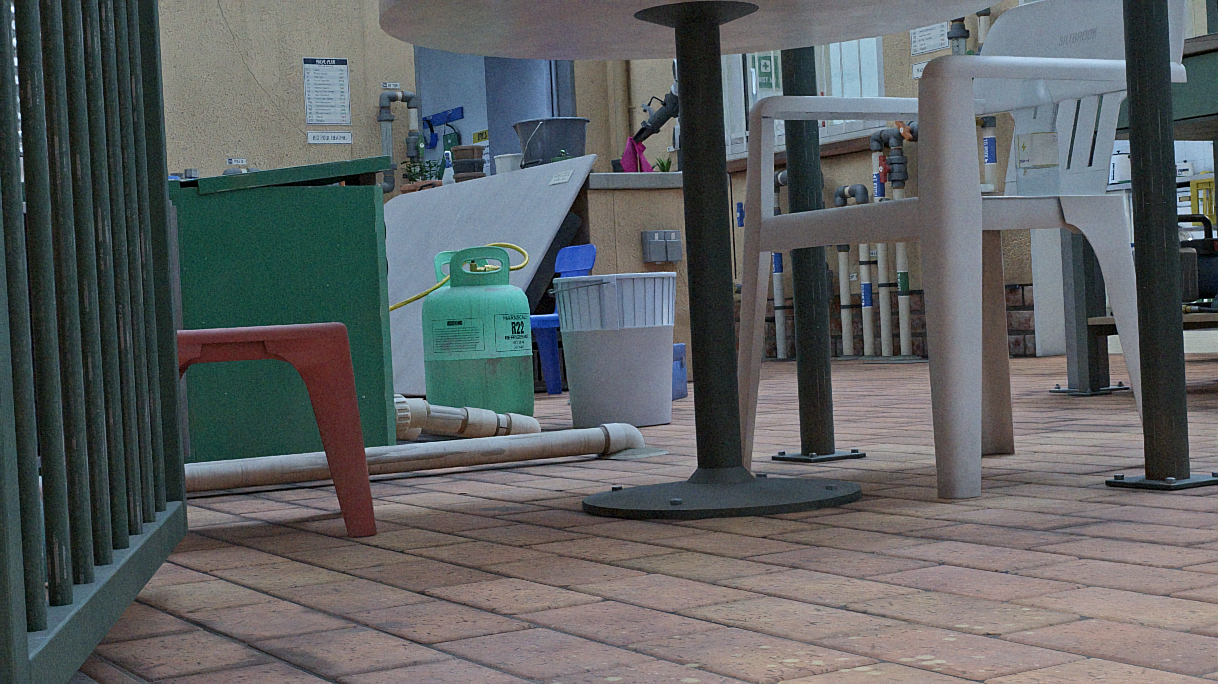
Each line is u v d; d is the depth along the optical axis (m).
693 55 2.493
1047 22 2.979
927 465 2.914
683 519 2.341
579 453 3.365
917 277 8.080
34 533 1.092
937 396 2.444
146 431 1.698
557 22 2.547
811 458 3.063
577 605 1.707
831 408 3.128
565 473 3.116
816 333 3.110
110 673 1.475
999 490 2.493
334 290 3.318
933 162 2.459
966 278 2.443
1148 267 2.425
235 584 1.973
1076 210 2.662
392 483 3.104
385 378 3.370
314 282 3.299
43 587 1.097
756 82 9.026
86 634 1.205
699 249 2.500
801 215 2.743
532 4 2.390
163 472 1.805
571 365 4.314
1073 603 1.564
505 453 3.282
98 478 1.393
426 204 7.700
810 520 2.261
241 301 3.227
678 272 6.735
